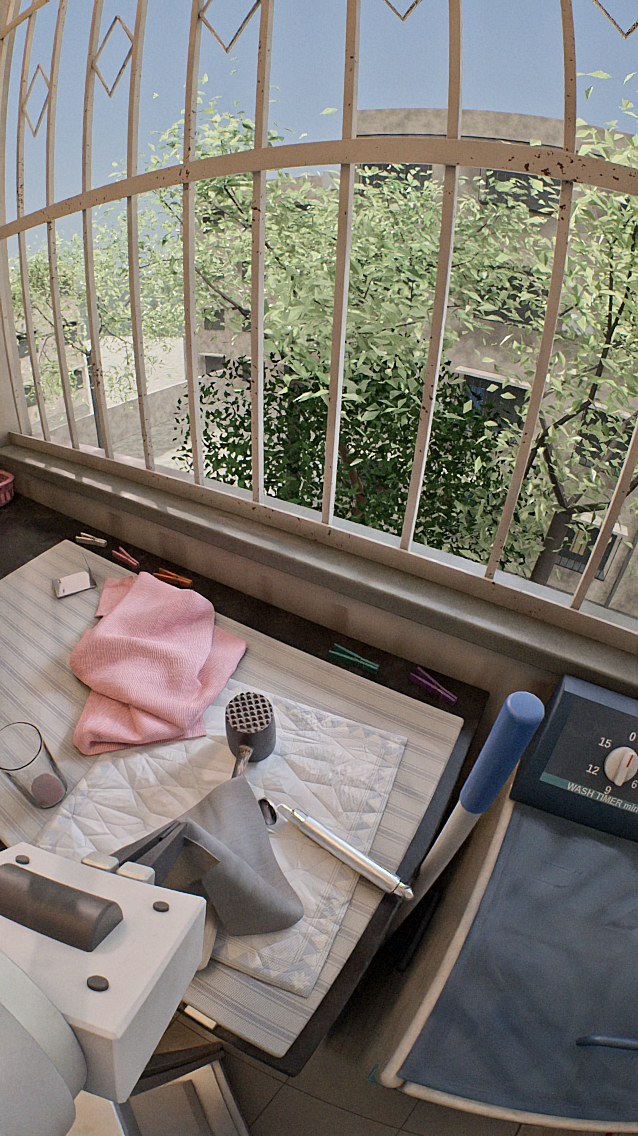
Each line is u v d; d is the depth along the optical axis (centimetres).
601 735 44.3
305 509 74.0
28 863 14.2
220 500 72.3
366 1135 50.5
